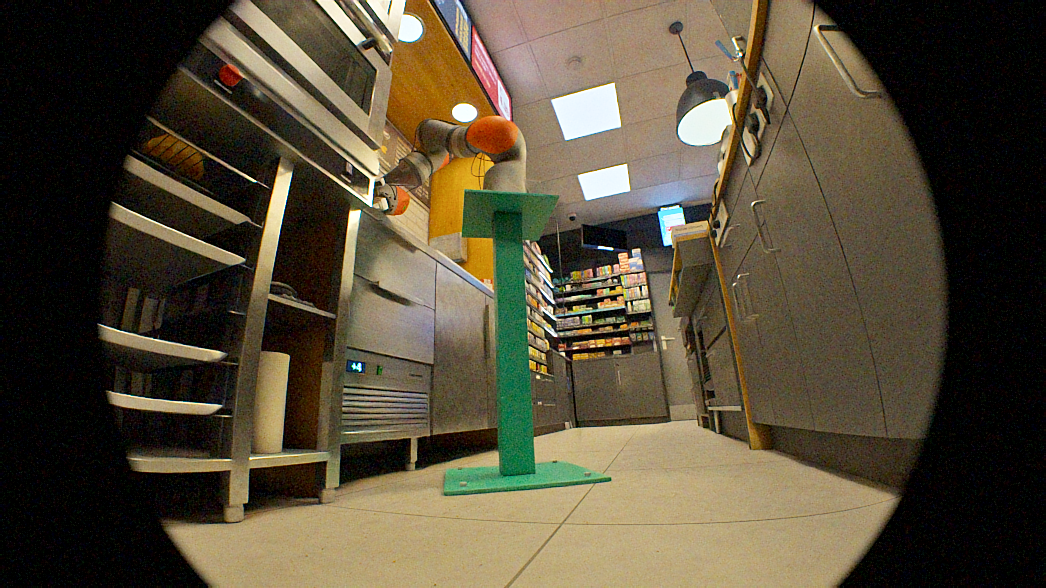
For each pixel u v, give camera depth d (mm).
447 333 1568
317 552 473
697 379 2658
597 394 4510
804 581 296
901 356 433
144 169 525
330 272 1023
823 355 690
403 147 2710
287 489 878
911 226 377
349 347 1047
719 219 1365
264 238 736
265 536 524
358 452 1903
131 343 489
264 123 710
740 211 1115
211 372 1104
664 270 4945
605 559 437
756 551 400
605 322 4710
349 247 982
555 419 3578
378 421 1107
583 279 4968
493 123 1383
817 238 650
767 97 730
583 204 4911
